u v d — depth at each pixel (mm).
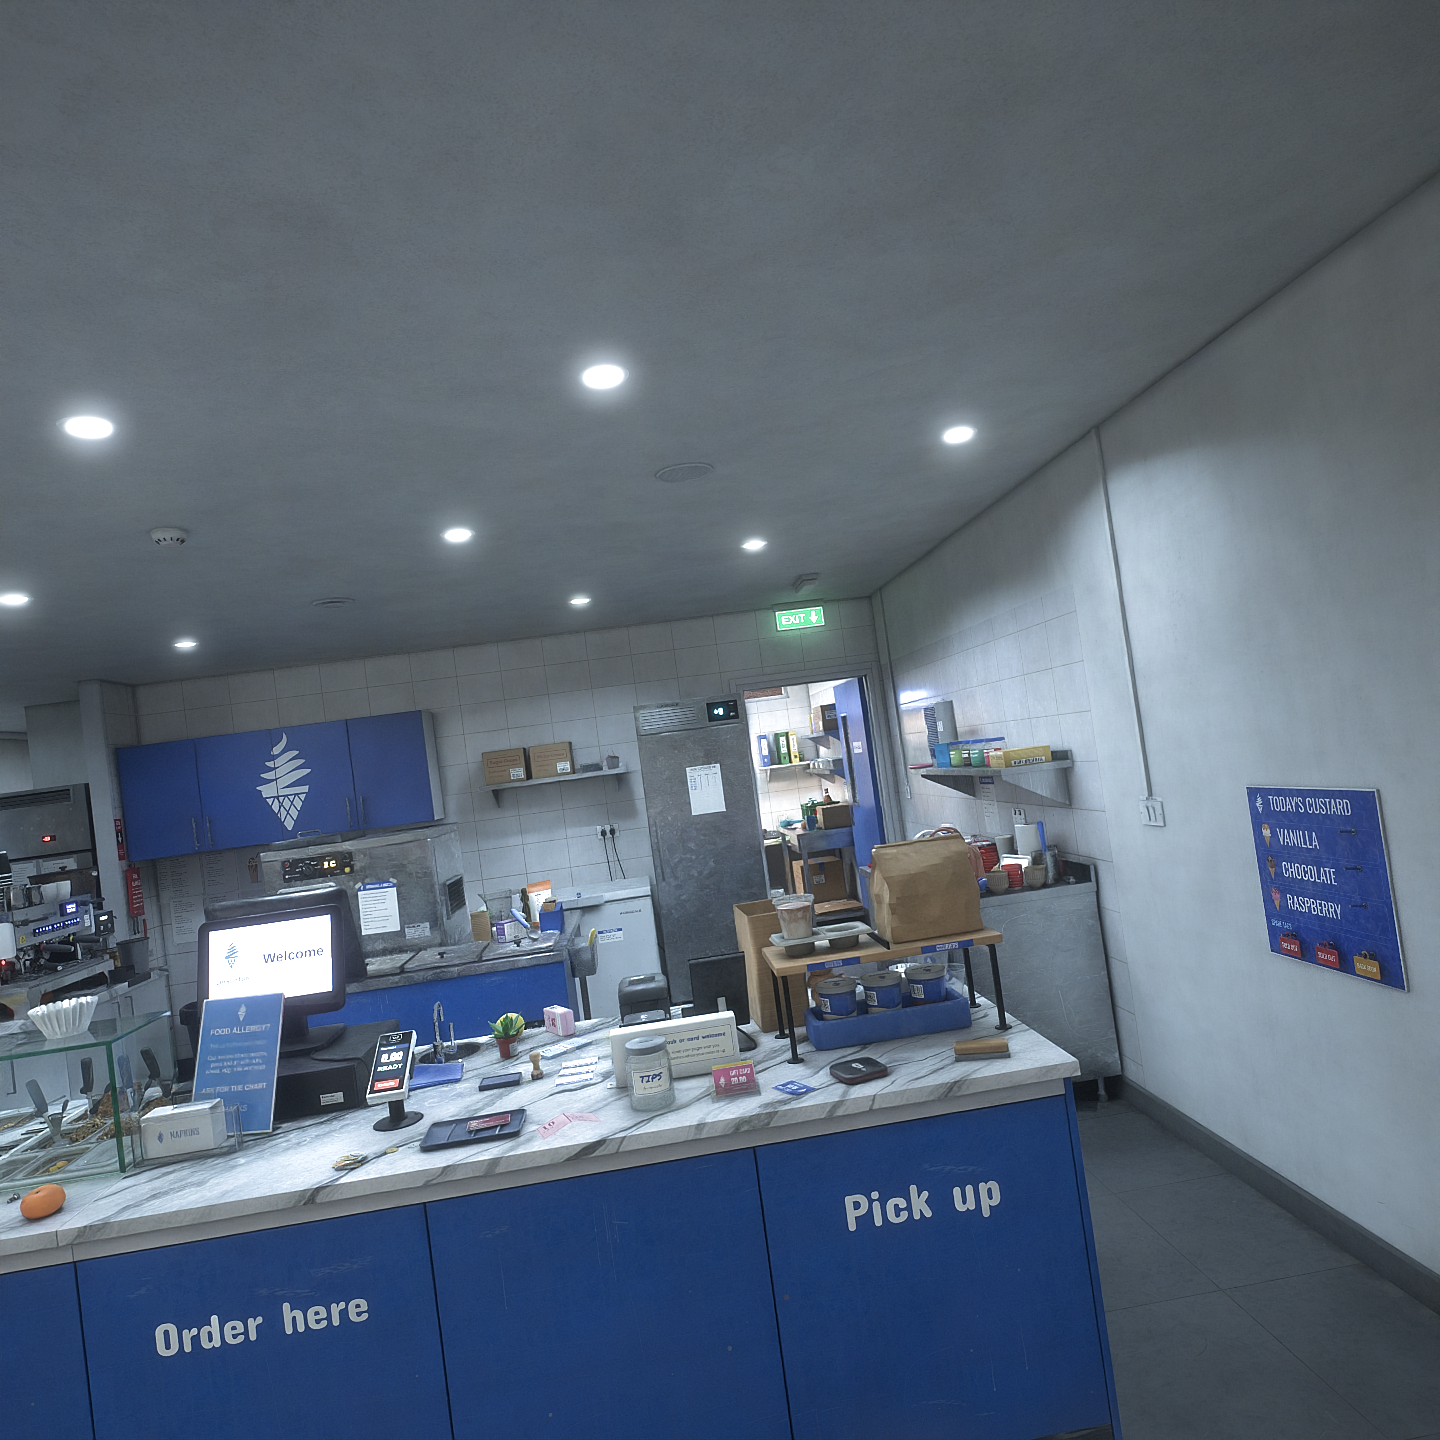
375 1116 2182
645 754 6090
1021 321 2494
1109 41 1486
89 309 1853
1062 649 4036
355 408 2480
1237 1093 3189
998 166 1782
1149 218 2049
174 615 4589
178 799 6194
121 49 1252
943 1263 1954
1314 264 2386
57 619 4353
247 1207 1807
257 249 1731
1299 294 2453
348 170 1550
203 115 1387
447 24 1282
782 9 1334
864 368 2669
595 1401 1887
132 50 1256
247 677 6590
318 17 1243
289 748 6263
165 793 6189
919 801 6414
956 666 5355
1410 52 1611
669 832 6081
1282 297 2514
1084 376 2970
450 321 2090
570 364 2389
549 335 2218
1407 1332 2371
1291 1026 2866
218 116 1393
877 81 1506
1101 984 3979
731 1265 1919
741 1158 1930
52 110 1340
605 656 6793
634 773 6776
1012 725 4674
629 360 2412
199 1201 1824
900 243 2014
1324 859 2620
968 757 4665
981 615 4888
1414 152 1927
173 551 3535
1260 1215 2983
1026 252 2126
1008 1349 1957
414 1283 1869
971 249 2080
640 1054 1985
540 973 4060
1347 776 2506
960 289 2264
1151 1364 2380
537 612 5824
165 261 1730
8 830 6041
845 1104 1906
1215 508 2903
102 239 1643
